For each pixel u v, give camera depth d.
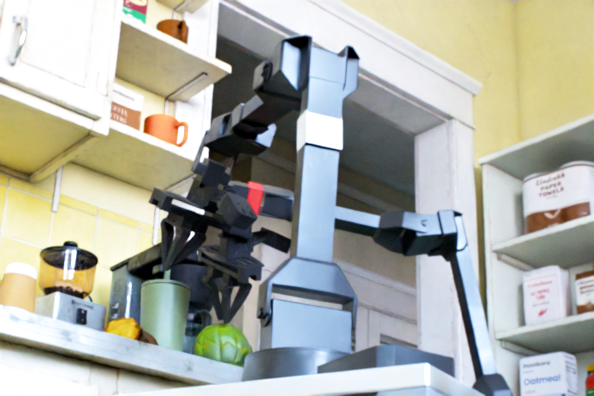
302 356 0.874
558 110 3.115
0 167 1.928
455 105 2.978
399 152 4.554
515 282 2.834
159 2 2.319
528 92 3.239
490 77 3.183
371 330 4.569
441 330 2.762
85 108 1.704
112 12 1.797
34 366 1.235
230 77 4.018
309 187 0.971
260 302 0.943
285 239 1.505
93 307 1.712
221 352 1.485
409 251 1.452
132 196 2.131
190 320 1.754
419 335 2.837
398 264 4.814
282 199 1.439
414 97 2.851
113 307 1.879
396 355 0.748
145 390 1.333
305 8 2.635
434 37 3.033
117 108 1.995
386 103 2.883
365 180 4.811
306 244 0.956
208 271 1.517
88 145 1.790
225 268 1.468
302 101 1.009
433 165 2.961
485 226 2.834
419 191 2.982
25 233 1.936
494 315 2.729
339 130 0.994
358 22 2.753
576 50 3.117
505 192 2.917
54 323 1.220
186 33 2.148
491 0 3.307
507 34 3.319
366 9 2.843
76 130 1.760
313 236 0.960
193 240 1.377
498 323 2.731
